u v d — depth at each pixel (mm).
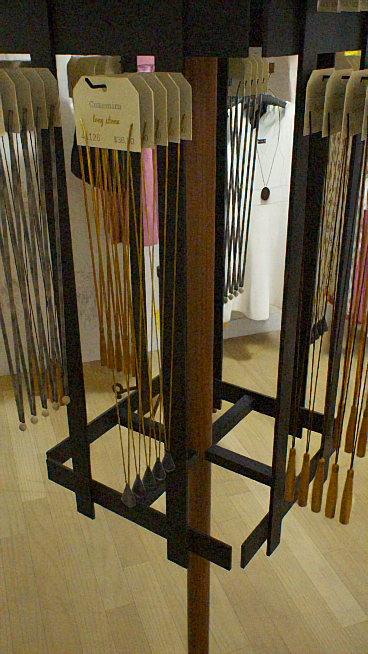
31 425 2525
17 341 755
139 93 549
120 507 925
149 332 3060
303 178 685
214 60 784
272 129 2551
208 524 1106
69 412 903
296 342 1086
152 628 1662
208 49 585
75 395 880
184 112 598
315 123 639
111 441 2422
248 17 555
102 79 541
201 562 1134
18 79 652
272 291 2889
